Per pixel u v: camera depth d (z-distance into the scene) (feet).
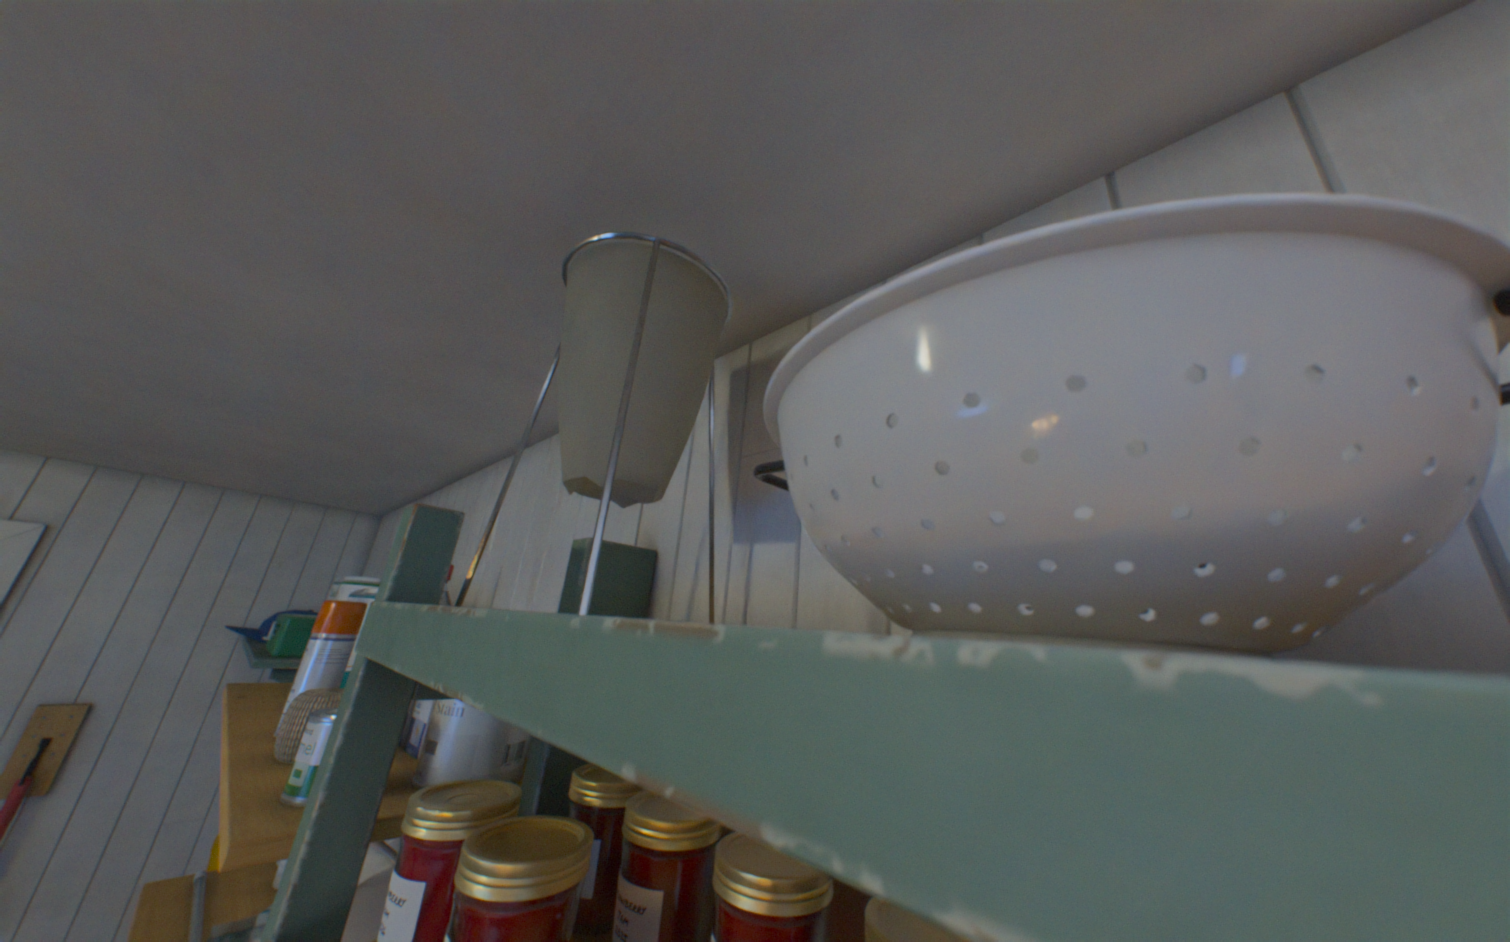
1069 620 0.415
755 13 0.895
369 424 3.119
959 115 1.040
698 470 1.901
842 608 1.279
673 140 1.141
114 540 4.819
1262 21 0.852
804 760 0.290
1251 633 0.394
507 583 2.863
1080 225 0.348
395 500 5.347
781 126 1.091
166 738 4.829
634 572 1.828
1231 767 0.175
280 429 3.345
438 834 1.046
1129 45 0.899
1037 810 0.209
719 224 1.368
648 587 1.860
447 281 1.696
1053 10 0.859
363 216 1.438
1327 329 0.322
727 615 1.557
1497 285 0.364
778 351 1.783
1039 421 0.363
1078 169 1.135
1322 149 0.887
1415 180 0.791
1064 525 0.375
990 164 1.139
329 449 3.707
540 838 0.998
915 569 0.475
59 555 4.578
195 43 1.016
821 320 1.674
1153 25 0.868
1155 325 0.338
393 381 2.490
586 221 1.393
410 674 0.853
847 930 1.037
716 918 1.258
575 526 2.488
